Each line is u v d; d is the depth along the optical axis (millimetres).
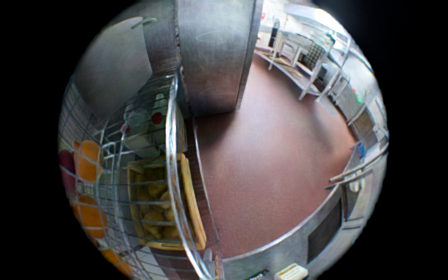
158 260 218
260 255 258
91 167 52
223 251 396
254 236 455
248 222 507
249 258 253
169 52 325
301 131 878
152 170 433
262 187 620
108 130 281
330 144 843
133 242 175
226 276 182
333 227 235
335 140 890
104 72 66
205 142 752
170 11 123
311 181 634
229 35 319
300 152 761
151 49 267
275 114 947
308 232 287
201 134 781
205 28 264
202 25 246
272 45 1037
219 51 397
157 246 196
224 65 481
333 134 940
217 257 184
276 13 1016
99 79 64
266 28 943
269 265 209
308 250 196
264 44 2327
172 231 272
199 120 843
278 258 229
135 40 85
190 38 295
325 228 260
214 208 546
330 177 640
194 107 715
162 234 282
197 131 792
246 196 591
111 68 76
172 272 204
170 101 159
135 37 78
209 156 704
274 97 1092
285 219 502
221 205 558
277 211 537
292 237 292
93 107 91
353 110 856
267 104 1009
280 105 1030
